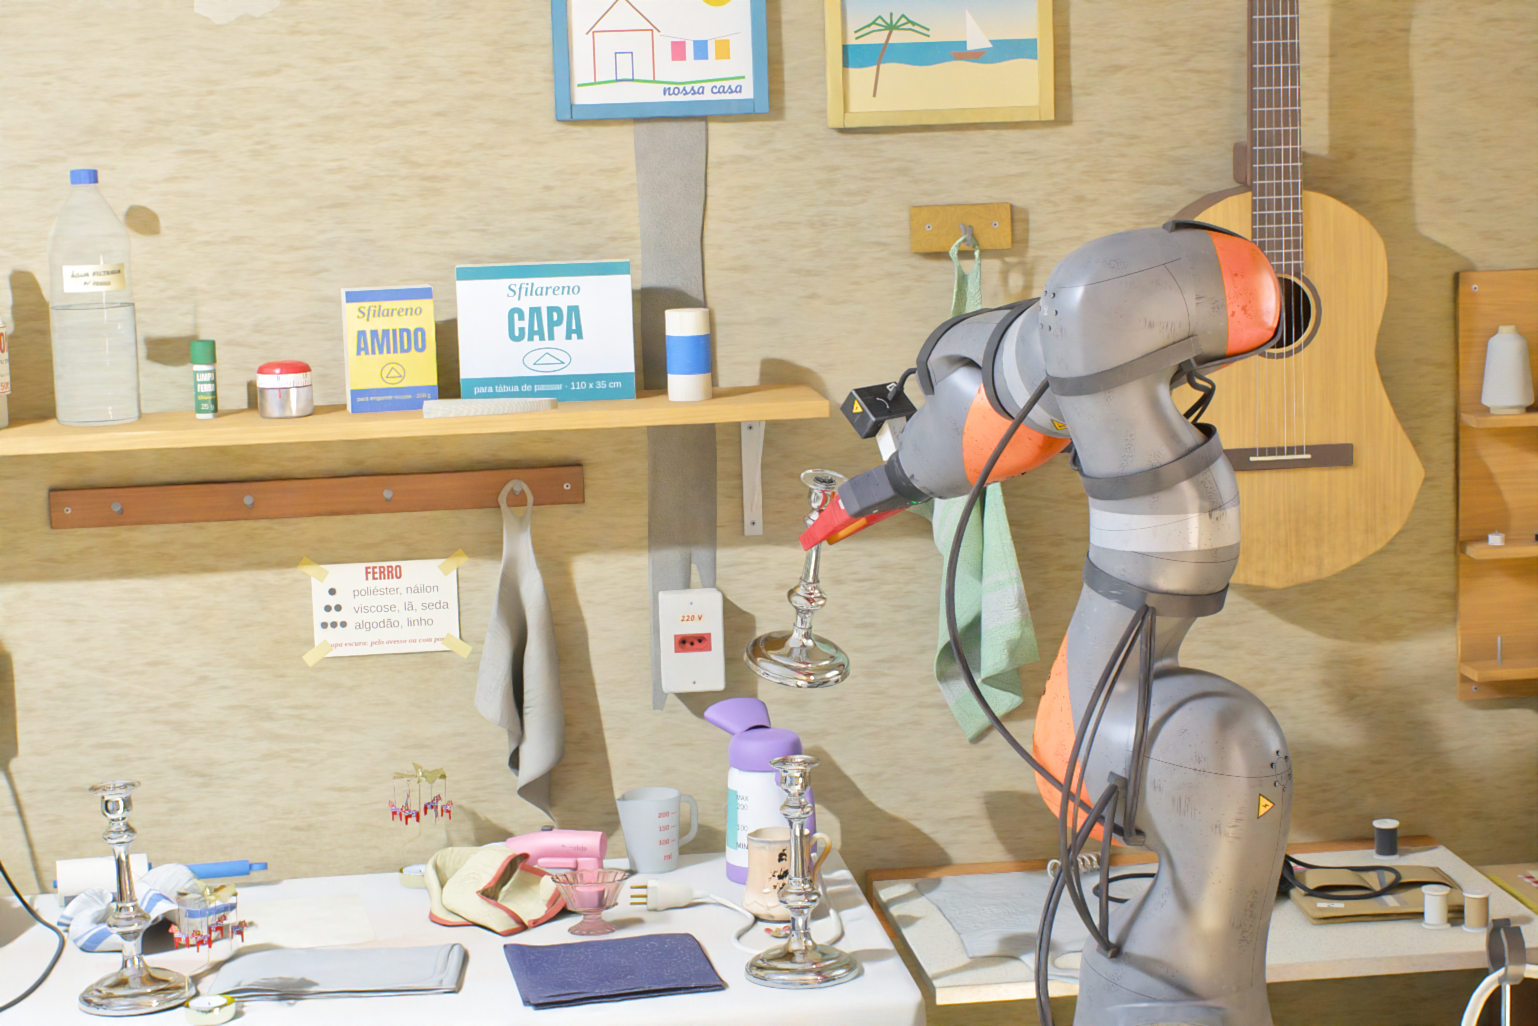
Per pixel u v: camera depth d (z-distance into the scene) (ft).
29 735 12.152
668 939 11.046
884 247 12.296
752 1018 10.440
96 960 11.215
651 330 12.214
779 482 12.373
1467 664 12.681
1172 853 9.294
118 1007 10.524
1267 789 9.240
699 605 12.258
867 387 10.939
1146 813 9.281
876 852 12.620
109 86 11.851
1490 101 12.504
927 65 12.176
